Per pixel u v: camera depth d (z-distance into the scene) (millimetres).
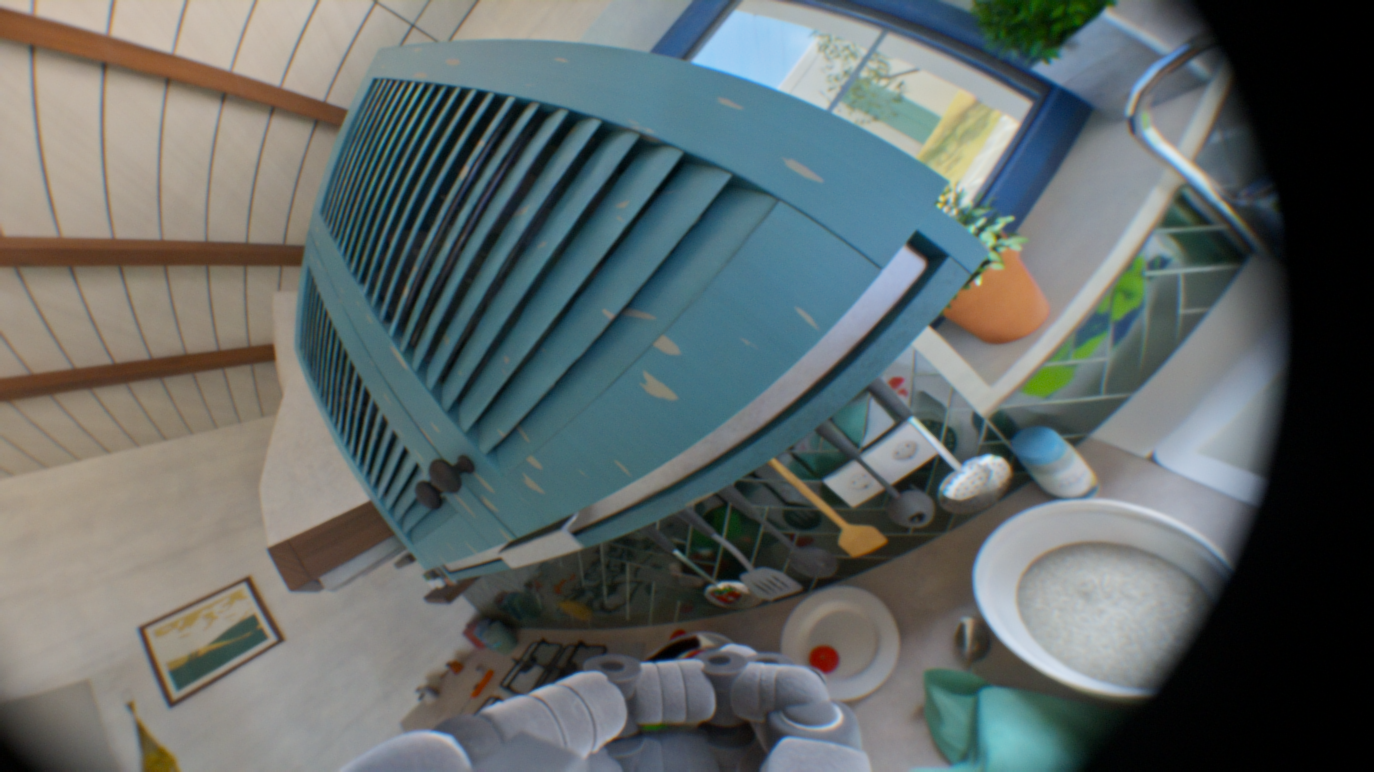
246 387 990
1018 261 147
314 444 481
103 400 439
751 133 93
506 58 154
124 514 409
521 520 192
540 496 177
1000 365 173
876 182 70
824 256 87
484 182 177
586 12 405
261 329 908
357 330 300
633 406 137
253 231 667
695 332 119
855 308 99
